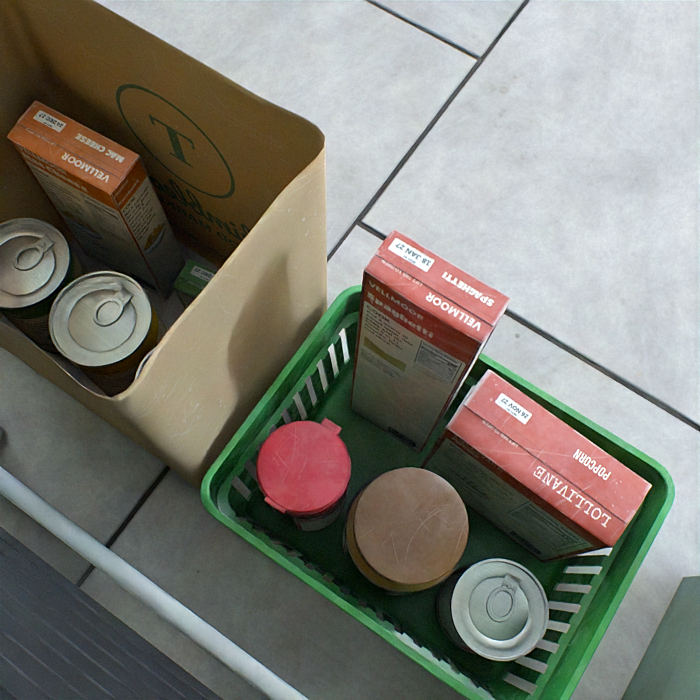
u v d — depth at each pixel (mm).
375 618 490
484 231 678
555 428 458
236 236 571
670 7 767
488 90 730
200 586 573
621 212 685
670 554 583
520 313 651
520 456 453
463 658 554
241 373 469
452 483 567
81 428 614
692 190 694
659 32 756
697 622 508
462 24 758
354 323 563
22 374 630
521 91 730
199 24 757
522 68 740
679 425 619
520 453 454
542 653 497
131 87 459
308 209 398
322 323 517
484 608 496
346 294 525
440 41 751
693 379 631
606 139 712
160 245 584
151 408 360
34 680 250
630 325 648
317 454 474
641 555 466
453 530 457
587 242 675
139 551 582
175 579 575
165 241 589
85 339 524
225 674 552
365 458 605
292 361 508
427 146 708
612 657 558
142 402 346
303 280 471
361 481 598
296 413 565
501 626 493
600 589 490
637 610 569
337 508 517
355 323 564
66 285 544
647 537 470
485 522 588
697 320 650
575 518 441
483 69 739
